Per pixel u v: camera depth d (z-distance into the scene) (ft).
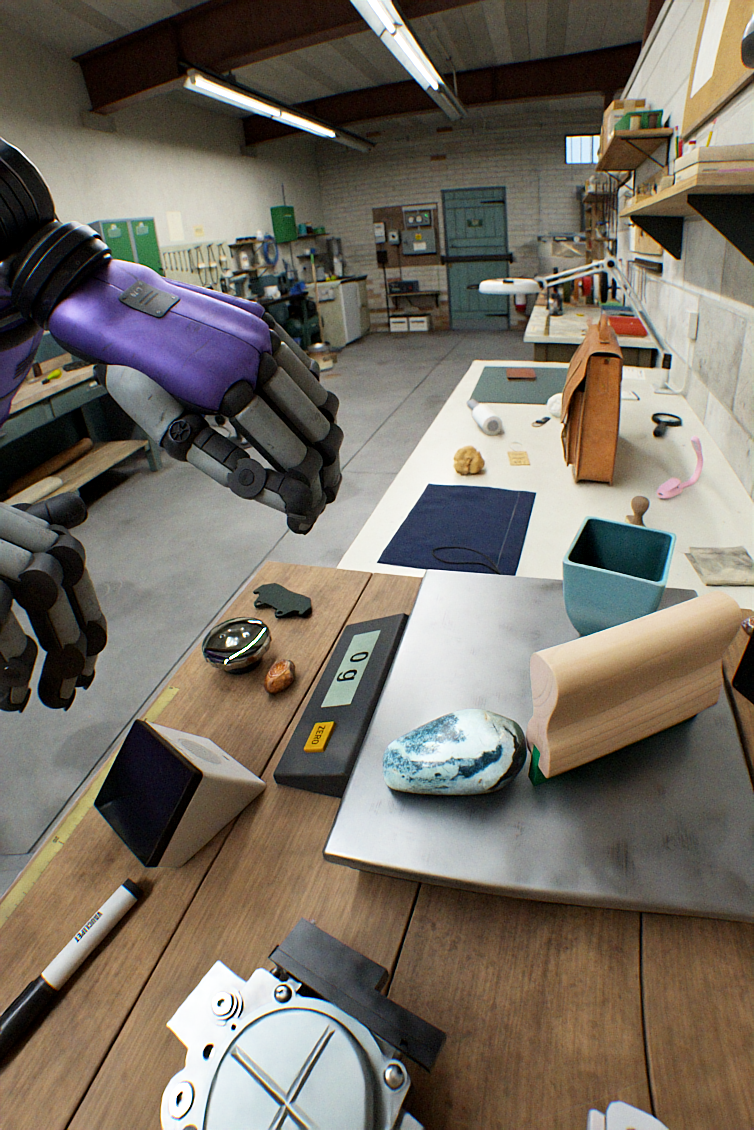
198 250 14.877
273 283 19.600
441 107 12.650
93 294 1.103
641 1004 0.840
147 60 9.259
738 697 1.446
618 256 10.133
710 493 3.110
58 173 9.664
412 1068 0.786
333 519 8.818
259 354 1.243
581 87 12.464
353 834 1.080
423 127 19.247
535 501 3.201
